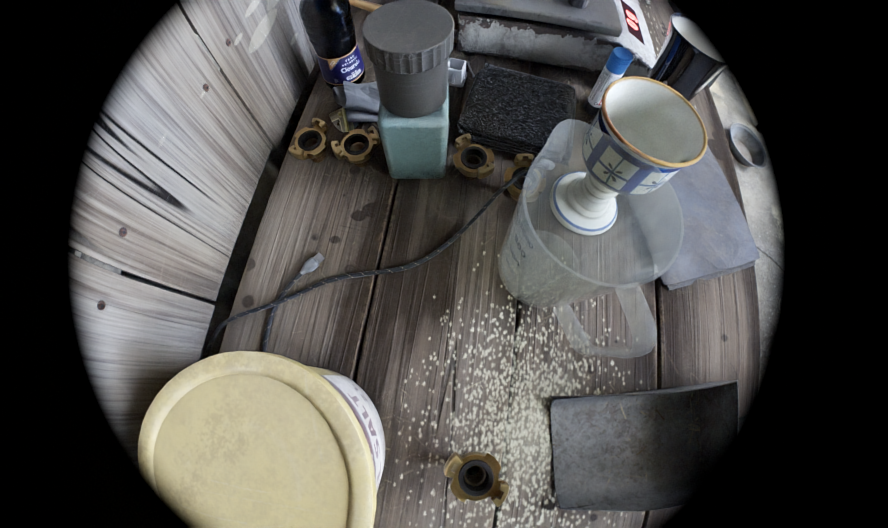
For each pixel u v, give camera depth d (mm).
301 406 189
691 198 352
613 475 271
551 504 269
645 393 253
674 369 304
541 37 389
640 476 268
